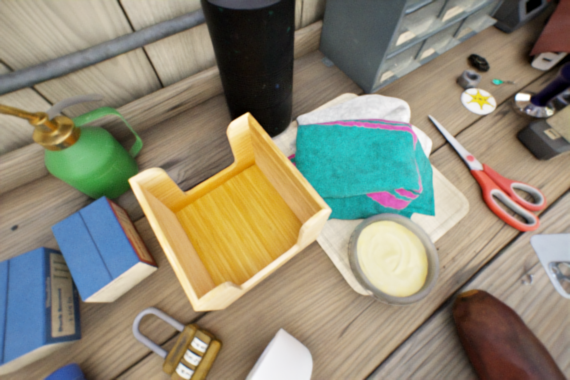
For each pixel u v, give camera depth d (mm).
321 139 336
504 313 255
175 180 379
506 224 356
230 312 303
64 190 369
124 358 282
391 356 287
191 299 211
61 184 373
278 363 211
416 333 297
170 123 425
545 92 416
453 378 279
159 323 297
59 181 375
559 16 500
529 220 354
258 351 286
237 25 246
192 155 398
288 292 314
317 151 337
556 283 322
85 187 323
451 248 340
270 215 349
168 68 403
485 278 324
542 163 401
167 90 398
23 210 355
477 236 348
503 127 432
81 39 312
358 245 299
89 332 292
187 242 314
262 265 320
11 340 247
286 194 332
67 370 253
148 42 338
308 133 340
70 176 300
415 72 488
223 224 343
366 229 308
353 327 298
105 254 282
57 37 299
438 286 319
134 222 351
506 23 532
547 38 472
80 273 273
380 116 357
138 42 331
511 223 349
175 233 282
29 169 357
